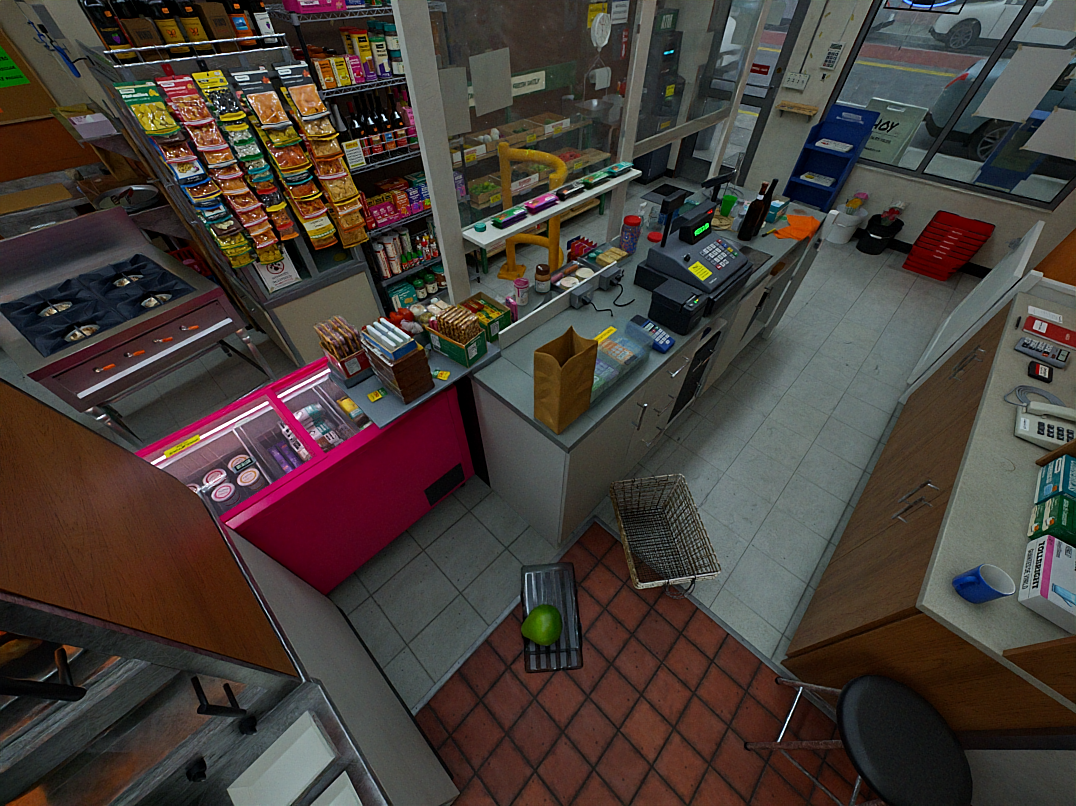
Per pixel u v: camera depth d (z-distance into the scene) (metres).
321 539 1.617
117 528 0.670
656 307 1.747
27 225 2.683
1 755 0.506
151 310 1.954
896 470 1.996
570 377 1.234
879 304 3.563
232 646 0.732
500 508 2.241
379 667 1.717
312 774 0.837
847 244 4.265
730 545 2.123
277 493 1.367
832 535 2.168
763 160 4.563
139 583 0.616
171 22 1.652
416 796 1.017
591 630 1.853
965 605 1.103
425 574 2.004
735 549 2.109
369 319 3.038
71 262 2.148
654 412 1.976
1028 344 1.801
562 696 1.690
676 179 5.354
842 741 1.155
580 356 1.203
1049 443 1.431
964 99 3.390
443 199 1.385
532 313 1.689
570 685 1.716
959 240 3.576
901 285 3.767
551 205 1.662
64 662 0.483
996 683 1.080
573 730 1.619
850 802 1.358
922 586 1.156
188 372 2.892
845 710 1.182
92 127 2.133
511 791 1.501
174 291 2.054
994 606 1.102
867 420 2.694
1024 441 1.471
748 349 3.145
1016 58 3.133
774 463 2.461
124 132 2.170
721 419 2.681
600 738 1.604
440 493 2.096
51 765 0.541
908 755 1.111
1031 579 1.116
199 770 0.768
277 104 1.935
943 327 2.989
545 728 1.622
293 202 2.247
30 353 1.746
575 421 1.424
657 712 1.662
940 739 1.134
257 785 0.825
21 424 0.637
